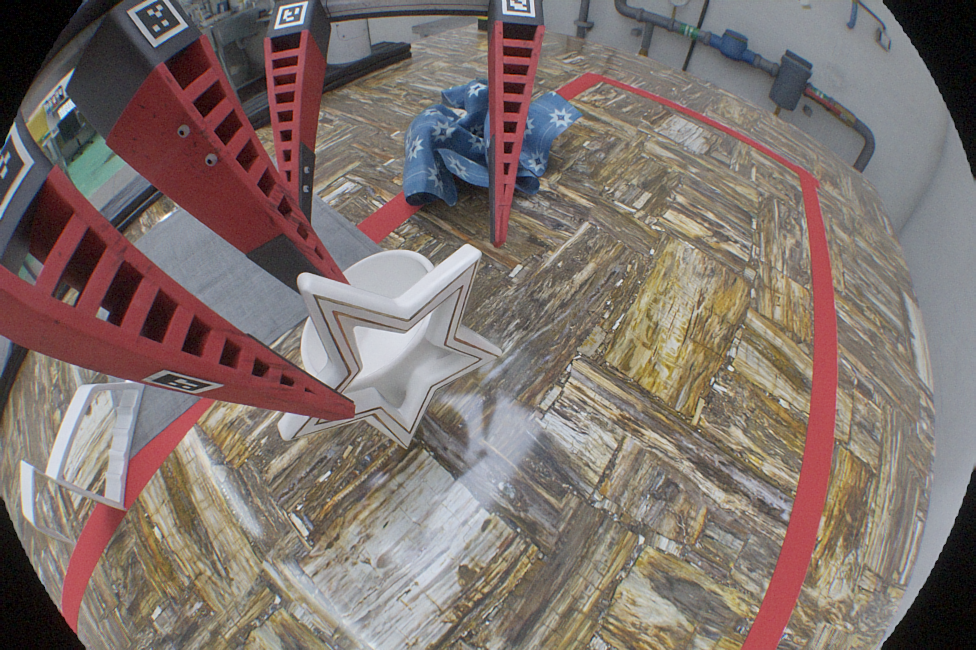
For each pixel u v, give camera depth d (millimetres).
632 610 166
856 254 357
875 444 207
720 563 177
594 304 290
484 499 207
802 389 244
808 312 292
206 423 223
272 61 109
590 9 1275
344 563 181
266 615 156
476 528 197
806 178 459
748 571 170
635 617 163
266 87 2937
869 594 125
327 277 96
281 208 83
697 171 420
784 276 318
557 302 290
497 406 241
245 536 183
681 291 300
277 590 166
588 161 412
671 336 273
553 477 214
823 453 211
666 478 212
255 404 73
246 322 273
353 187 375
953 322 450
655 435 228
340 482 209
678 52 1198
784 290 307
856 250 362
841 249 358
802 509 188
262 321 274
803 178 457
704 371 256
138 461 198
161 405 226
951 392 395
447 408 239
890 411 223
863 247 369
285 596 165
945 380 446
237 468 207
